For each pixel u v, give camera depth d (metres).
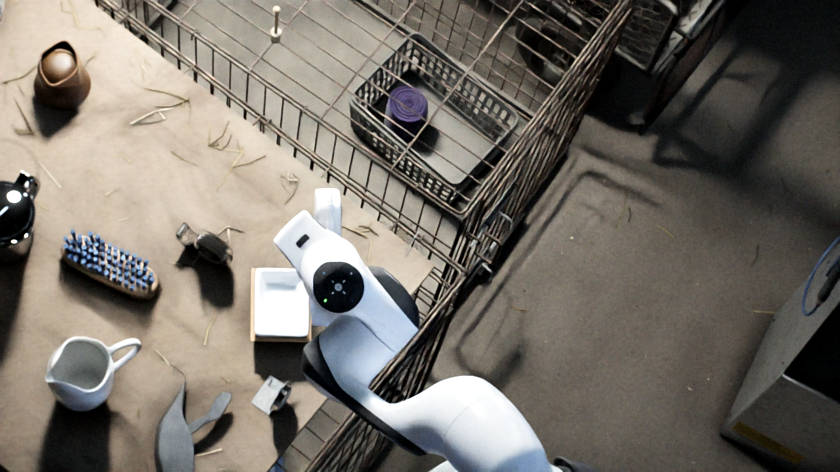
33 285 2.782
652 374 3.700
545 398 3.651
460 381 2.202
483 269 3.697
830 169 3.936
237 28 3.865
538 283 3.745
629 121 3.743
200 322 2.793
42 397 2.716
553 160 3.784
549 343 3.698
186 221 2.854
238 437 2.731
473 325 3.691
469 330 3.686
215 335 2.788
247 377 2.769
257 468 2.717
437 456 3.576
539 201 3.817
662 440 3.649
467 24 3.959
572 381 3.672
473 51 3.935
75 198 2.845
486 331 3.690
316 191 2.517
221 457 2.716
